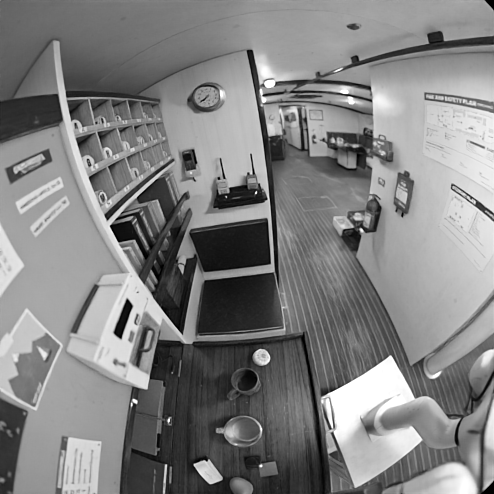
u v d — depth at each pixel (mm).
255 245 1266
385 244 1332
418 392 616
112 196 471
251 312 1140
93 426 160
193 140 900
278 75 1284
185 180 1041
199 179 1041
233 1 189
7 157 101
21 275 143
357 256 1909
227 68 653
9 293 114
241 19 295
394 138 892
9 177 114
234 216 1192
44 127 161
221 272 1485
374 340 1142
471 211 394
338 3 153
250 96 756
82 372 210
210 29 330
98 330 232
